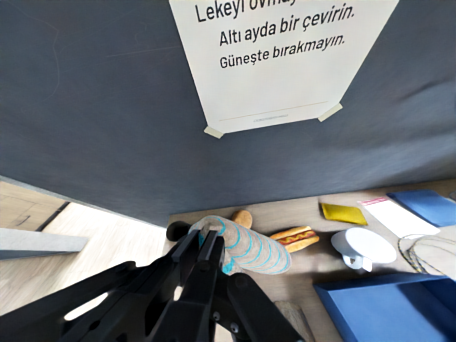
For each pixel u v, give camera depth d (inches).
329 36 5.11
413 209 16.38
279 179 14.98
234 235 5.05
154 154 9.88
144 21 4.46
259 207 20.57
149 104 6.77
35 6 4.03
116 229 56.73
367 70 6.30
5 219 53.02
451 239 13.83
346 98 7.41
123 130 7.93
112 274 2.33
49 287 43.06
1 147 8.21
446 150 12.82
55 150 8.77
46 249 42.85
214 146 9.70
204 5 4.24
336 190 19.46
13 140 7.87
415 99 7.83
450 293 10.08
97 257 48.36
